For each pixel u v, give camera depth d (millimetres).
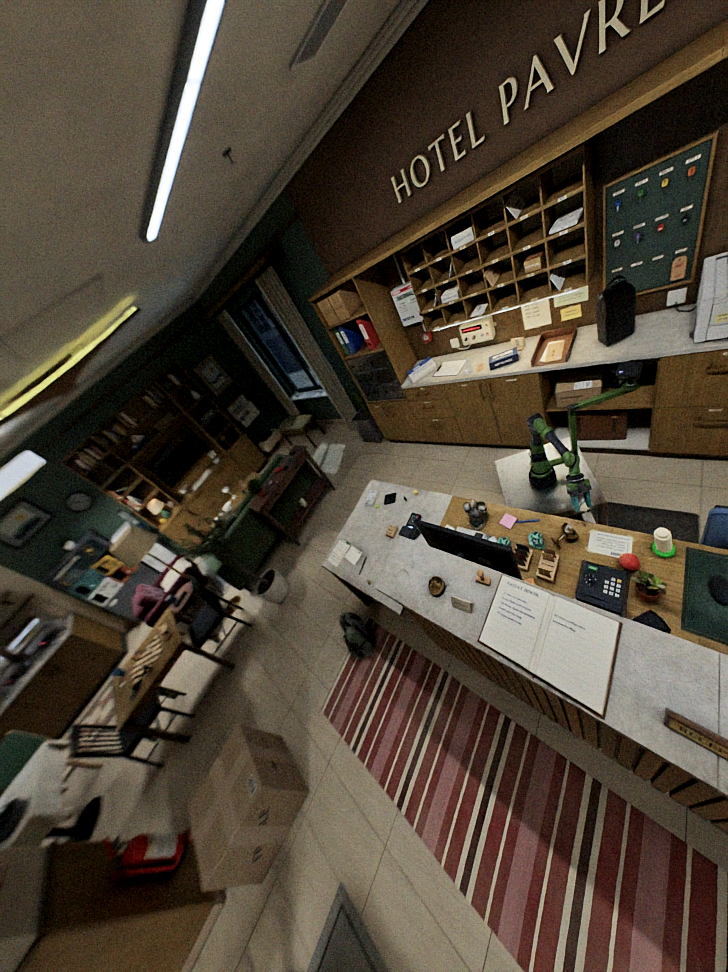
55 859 1593
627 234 1786
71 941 1438
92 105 797
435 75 1797
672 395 1884
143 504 4971
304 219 3005
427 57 1764
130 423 4761
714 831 1252
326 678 2623
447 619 1282
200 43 833
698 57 1119
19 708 3881
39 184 885
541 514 1694
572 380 2328
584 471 1885
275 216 3179
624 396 2168
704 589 1162
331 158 2457
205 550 2936
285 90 1515
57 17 585
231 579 3697
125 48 734
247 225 3433
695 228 1626
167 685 3715
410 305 2903
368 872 1735
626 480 2287
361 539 2352
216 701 3134
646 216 1695
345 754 2176
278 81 1393
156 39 774
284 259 3541
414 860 1666
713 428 1884
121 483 4908
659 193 1612
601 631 979
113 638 4768
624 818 1384
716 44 1099
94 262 1549
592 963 1218
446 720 1972
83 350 2898
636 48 1378
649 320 1954
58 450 4364
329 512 4105
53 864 1571
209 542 2918
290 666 2903
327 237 3001
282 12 1032
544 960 1277
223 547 3003
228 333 5692
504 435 2929
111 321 2765
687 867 1233
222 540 2903
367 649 2443
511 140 1809
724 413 1797
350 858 1815
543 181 1698
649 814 1359
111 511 4862
